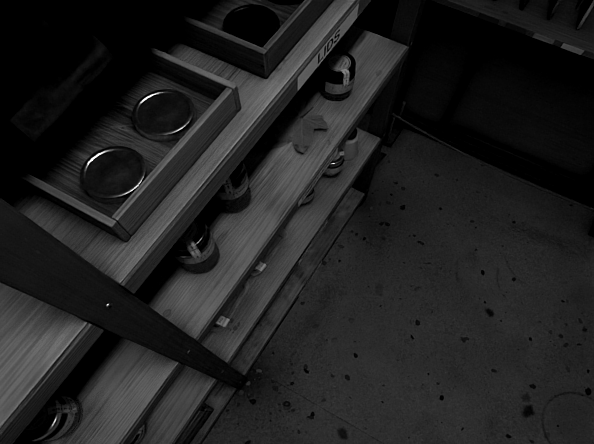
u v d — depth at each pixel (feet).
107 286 1.437
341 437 4.984
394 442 4.963
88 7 2.004
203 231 2.374
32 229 1.023
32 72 1.570
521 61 5.006
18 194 1.632
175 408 3.582
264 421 5.052
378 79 3.325
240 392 5.172
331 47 2.020
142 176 1.587
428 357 5.322
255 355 4.943
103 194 1.559
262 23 1.880
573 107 5.128
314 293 5.635
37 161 1.664
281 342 5.397
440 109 6.058
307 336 5.424
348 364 5.294
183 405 3.590
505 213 6.065
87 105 1.765
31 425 2.154
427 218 6.040
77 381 2.489
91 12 1.992
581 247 5.866
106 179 1.586
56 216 1.596
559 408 5.094
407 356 5.327
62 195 1.464
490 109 5.680
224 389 4.804
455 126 6.158
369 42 3.469
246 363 4.910
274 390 5.182
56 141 1.699
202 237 2.363
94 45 1.659
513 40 4.771
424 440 4.969
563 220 6.020
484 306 5.562
